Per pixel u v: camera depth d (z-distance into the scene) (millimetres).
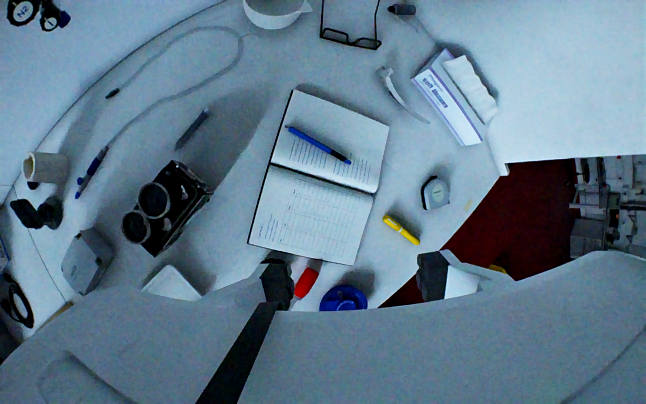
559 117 309
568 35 184
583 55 177
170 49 352
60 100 253
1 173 182
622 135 160
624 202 1509
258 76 400
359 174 431
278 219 406
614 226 1623
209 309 54
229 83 387
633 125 123
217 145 387
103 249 310
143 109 347
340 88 440
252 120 401
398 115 474
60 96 246
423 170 493
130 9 230
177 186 276
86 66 254
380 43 428
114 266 335
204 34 368
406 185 481
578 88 227
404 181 480
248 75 395
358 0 448
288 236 411
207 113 367
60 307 283
